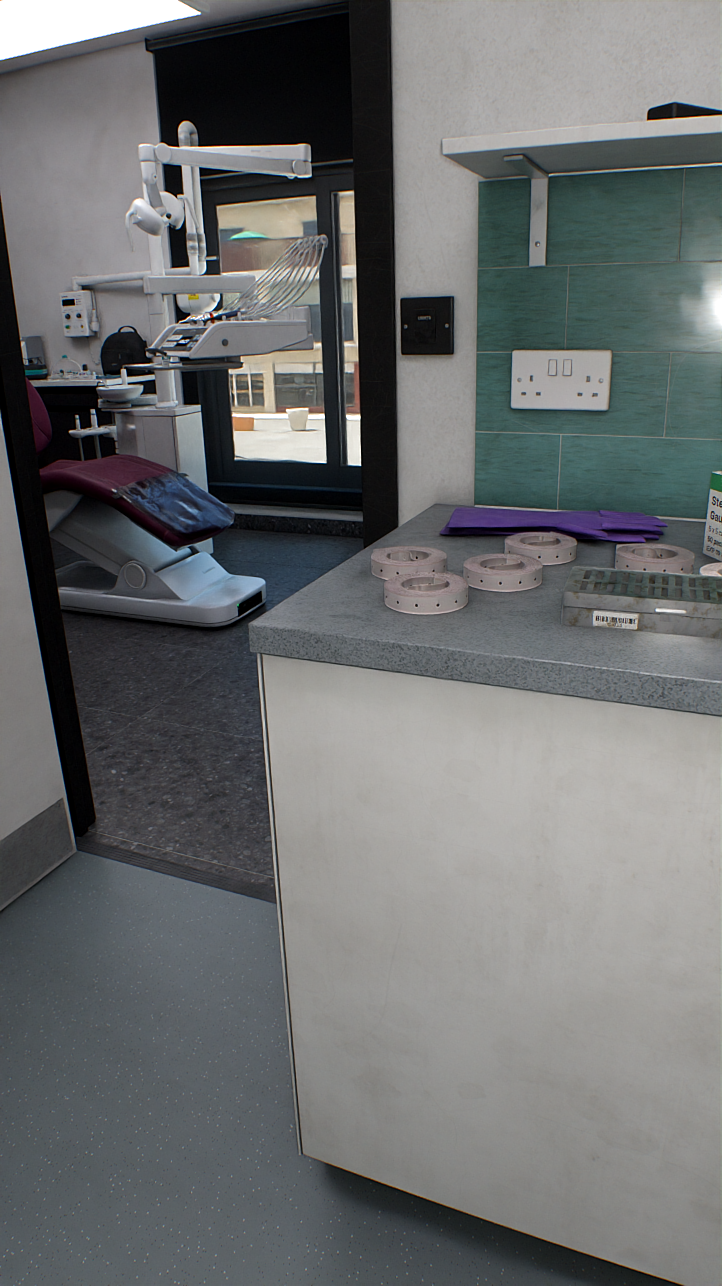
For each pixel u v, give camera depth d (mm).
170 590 3602
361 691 853
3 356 1701
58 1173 1245
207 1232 1157
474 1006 940
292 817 947
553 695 772
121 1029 1519
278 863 982
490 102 1142
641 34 1044
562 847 824
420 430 1349
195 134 4348
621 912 823
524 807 825
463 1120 1012
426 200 1222
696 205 1084
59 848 1982
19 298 5325
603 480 1257
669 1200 930
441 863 888
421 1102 1030
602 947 846
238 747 2548
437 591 874
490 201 1182
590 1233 998
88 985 1626
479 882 877
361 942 973
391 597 880
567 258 1169
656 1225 951
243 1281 1091
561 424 1253
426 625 834
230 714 2765
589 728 769
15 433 1759
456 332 1273
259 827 2138
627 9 1039
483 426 1300
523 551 1027
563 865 830
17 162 4989
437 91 1163
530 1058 935
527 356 1229
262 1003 1575
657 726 743
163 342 3436
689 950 808
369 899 945
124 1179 1236
